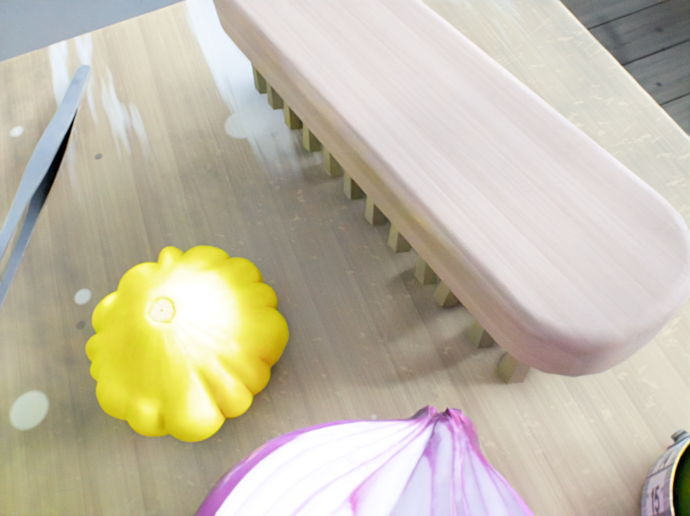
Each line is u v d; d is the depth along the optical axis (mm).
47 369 175
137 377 146
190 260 164
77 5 761
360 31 172
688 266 126
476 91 156
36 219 202
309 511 102
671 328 164
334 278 182
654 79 1394
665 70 1405
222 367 148
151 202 203
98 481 157
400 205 146
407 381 164
